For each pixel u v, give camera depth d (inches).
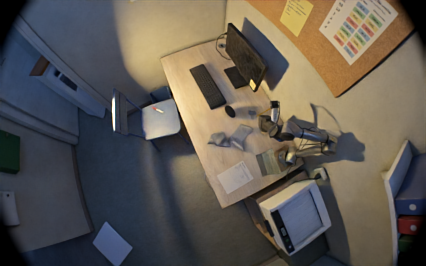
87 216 56.46
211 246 56.81
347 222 25.49
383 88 12.16
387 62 9.99
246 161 40.04
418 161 7.28
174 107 56.68
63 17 19.03
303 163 39.72
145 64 51.13
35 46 18.43
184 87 46.63
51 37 20.75
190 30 45.79
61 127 56.53
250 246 56.59
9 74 22.21
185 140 66.17
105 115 75.06
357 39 12.58
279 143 41.50
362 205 20.47
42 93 44.92
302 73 27.95
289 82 33.45
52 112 51.34
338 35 15.25
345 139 22.89
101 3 22.90
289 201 29.65
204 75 47.01
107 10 25.67
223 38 53.82
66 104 64.89
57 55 26.40
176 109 56.47
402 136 10.68
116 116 38.89
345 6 11.20
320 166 33.01
